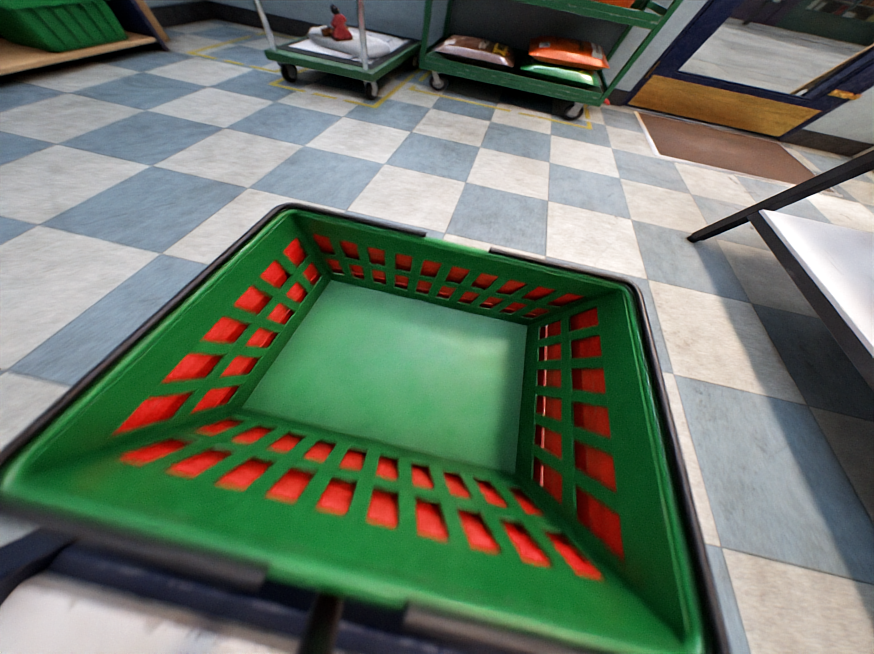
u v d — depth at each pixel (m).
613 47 1.413
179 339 0.246
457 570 0.176
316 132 1.050
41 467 0.178
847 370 0.672
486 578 0.176
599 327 0.336
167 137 0.907
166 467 0.210
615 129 1.469
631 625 0.166
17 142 0.798
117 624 0.228
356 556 0.169
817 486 0.500
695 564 0.177
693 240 0.913
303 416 0.357
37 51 1.043
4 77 1.007
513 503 0.275
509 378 0.423
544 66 1.309
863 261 0.641
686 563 0.181
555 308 0.409
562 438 0.308
